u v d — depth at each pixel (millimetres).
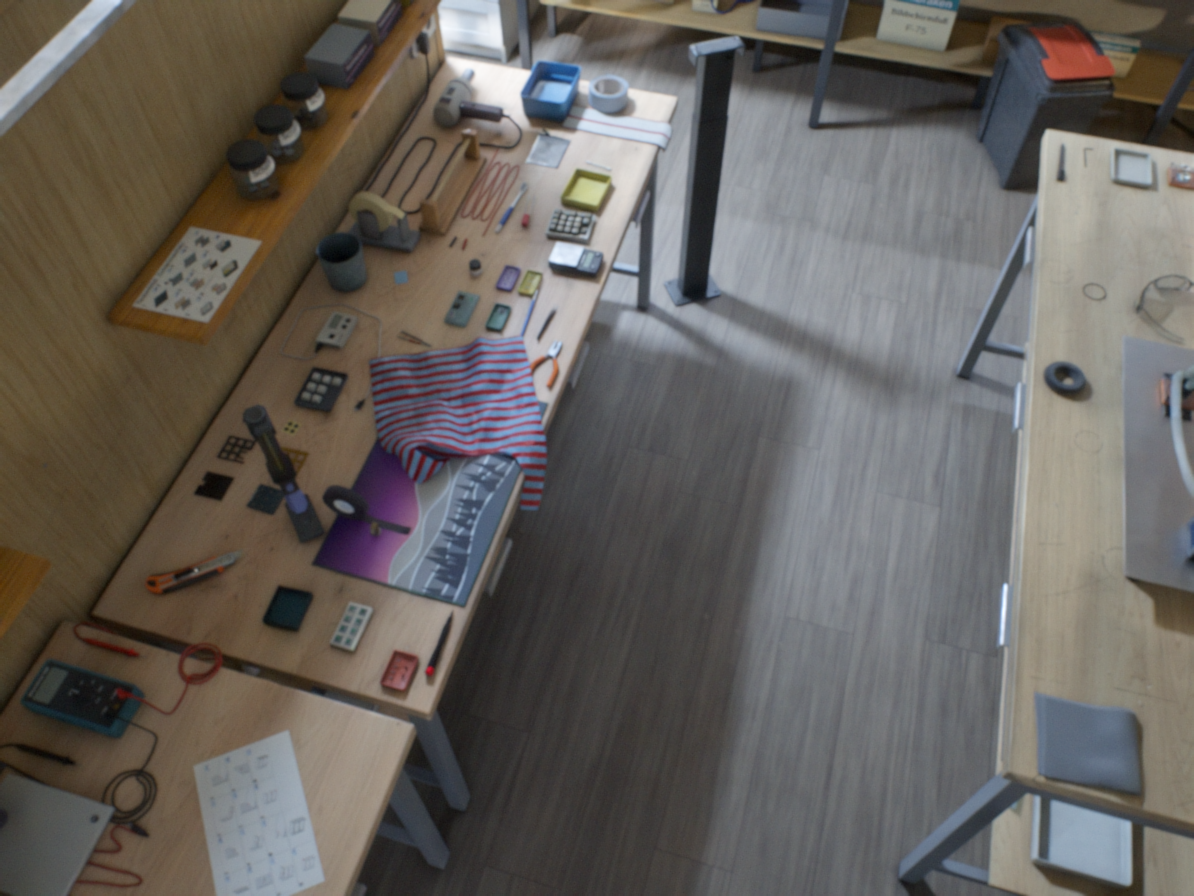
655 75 4133
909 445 3052
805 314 3363
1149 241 2275
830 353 3264
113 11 1391
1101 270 2223
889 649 2670
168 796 1612
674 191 3721
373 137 2556
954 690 2603
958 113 3978
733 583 2785
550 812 2431
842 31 3999
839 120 3956
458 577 1900
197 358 2028
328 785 1621
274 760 1644
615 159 2603
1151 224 2307
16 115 1271
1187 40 3868
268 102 2059
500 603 2754
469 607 1868
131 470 1903
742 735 2538
